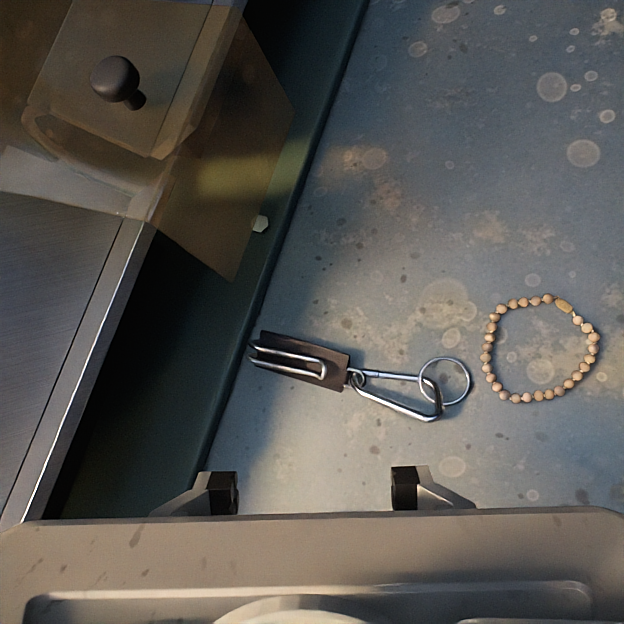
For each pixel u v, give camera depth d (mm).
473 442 374
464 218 414
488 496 363
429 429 383
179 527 200
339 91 467
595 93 414
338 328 416
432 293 406
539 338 380
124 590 173
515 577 171
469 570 175
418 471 247
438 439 380
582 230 391
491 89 435
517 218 404
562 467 358
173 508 226
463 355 389
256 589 172
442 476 373
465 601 167
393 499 252
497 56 440
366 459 387
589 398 364
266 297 436
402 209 427
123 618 166
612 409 359
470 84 440
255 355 419
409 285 411
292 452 401
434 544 187
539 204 403
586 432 359
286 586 172
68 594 173
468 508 218
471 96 437
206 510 240
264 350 402
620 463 350
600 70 418
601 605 159
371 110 455
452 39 454
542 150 413
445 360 392
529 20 442
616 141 401
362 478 385
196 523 202
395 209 429
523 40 439
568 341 375
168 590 173
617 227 386
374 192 436
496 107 430
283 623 143
